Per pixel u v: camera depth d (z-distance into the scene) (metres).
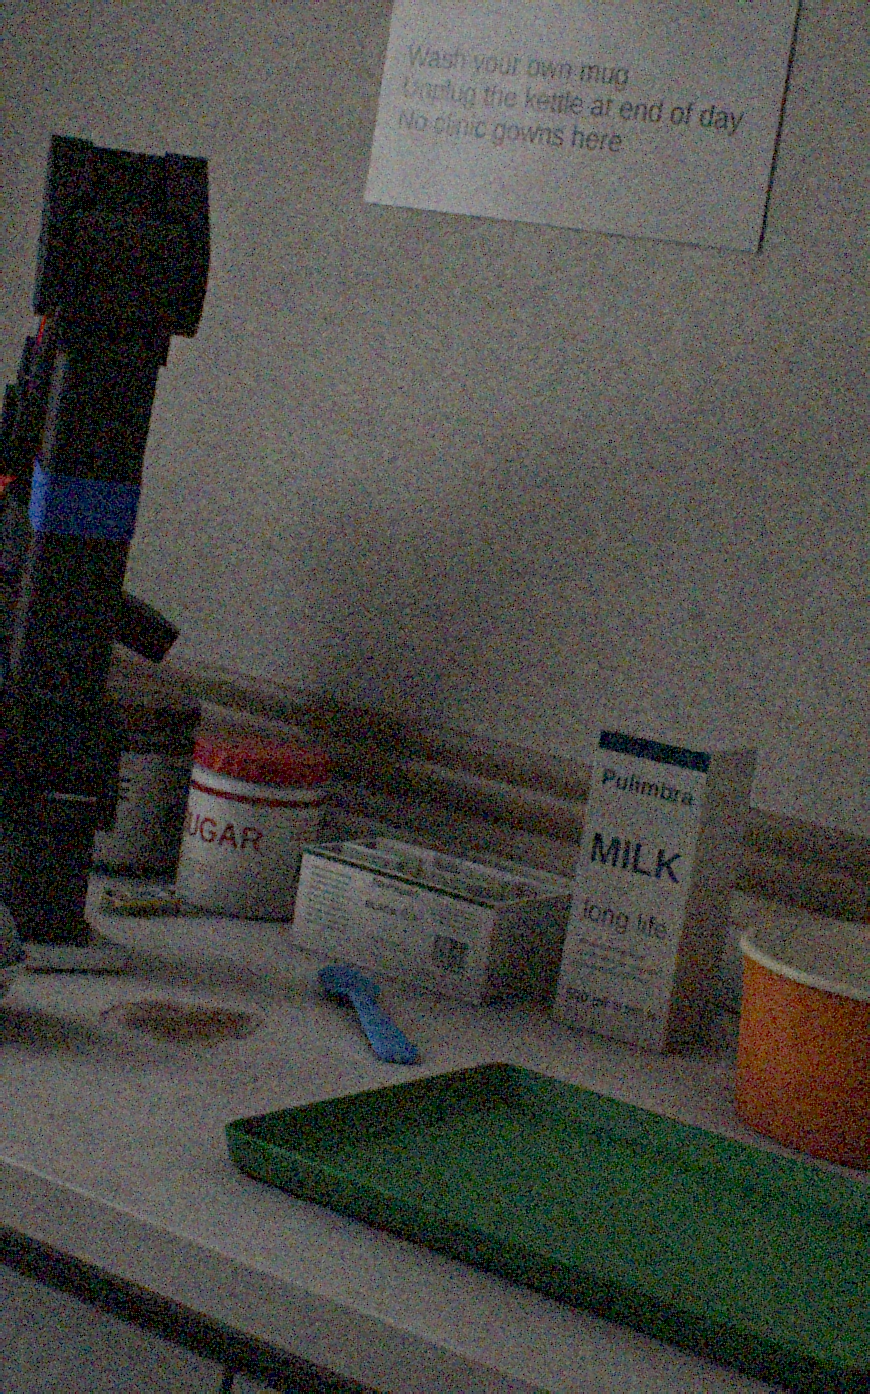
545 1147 1.284
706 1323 1.043
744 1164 1.278
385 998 1.529
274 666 1.845
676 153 1.653
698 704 1.653
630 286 1.676
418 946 1.567
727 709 1.641
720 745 1.508
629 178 1.673
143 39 1.906
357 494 1.802
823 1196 1.254
